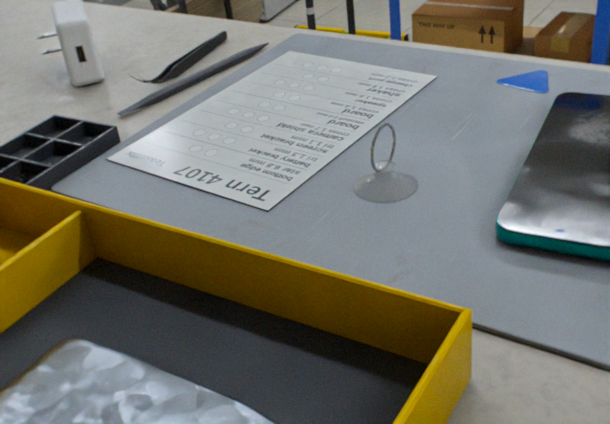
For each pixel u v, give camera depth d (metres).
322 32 0.636
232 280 0.335
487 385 0.291
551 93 0.489
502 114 0.472
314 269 0.304
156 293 0.354
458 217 0.383
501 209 0.368
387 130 0.470
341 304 0.306
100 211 0.361
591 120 0.434
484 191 0.400
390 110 0.490
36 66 0.639
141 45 0.656
